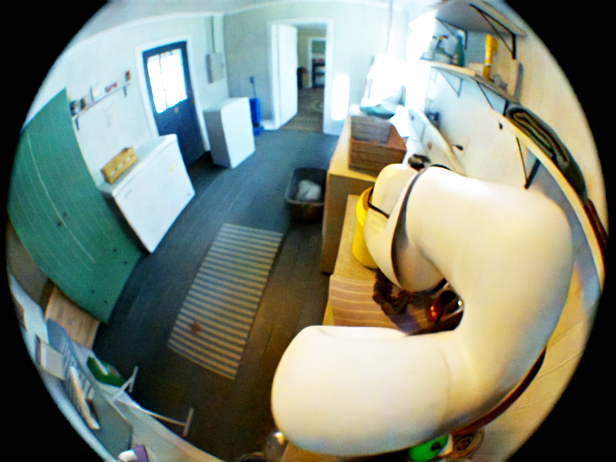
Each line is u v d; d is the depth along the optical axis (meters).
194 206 2.194
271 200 2.229
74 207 0.777
